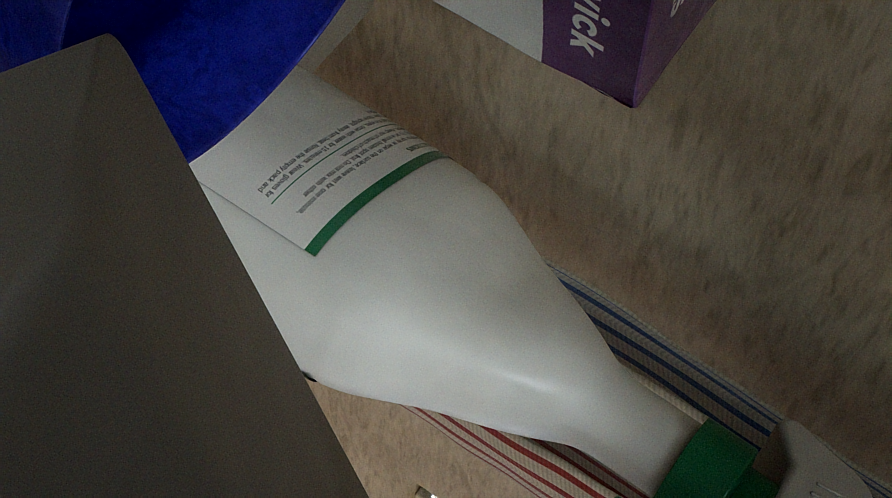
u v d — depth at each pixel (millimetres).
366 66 750
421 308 481
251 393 113
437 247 491
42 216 85
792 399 717
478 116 717
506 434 776
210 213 117
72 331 85
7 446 81
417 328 481
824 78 537
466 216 505
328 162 505
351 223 489
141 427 91
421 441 1088
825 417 708
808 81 544
